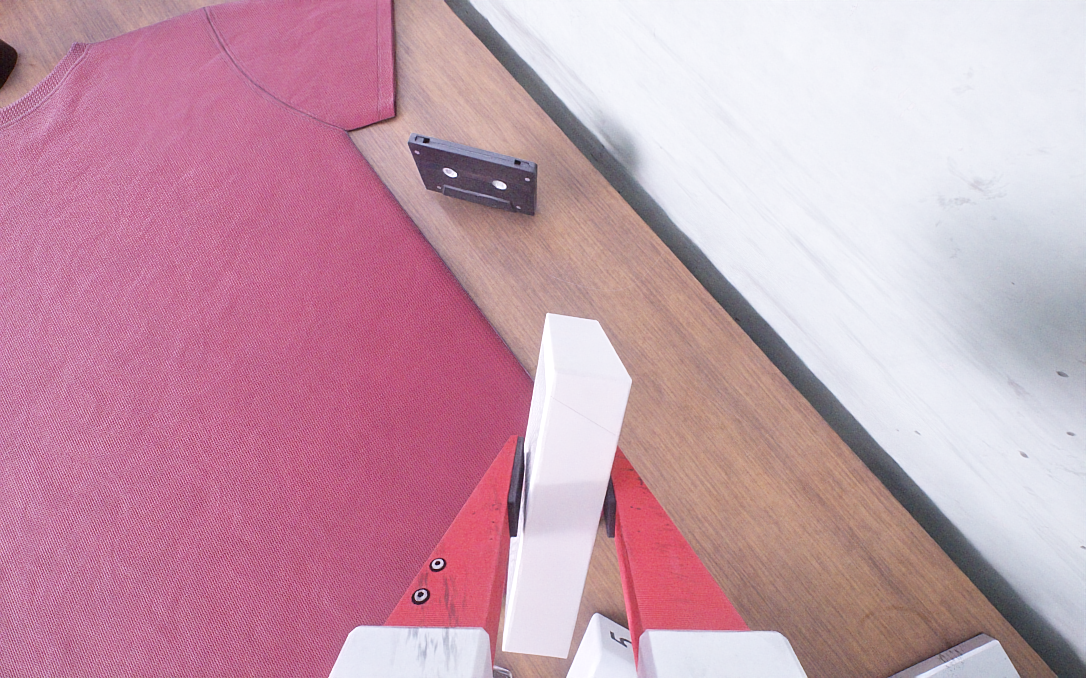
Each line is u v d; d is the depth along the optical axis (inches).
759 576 12.40
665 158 12.97
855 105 7.27
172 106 17.01
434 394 13.98
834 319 11.20
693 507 12.89
